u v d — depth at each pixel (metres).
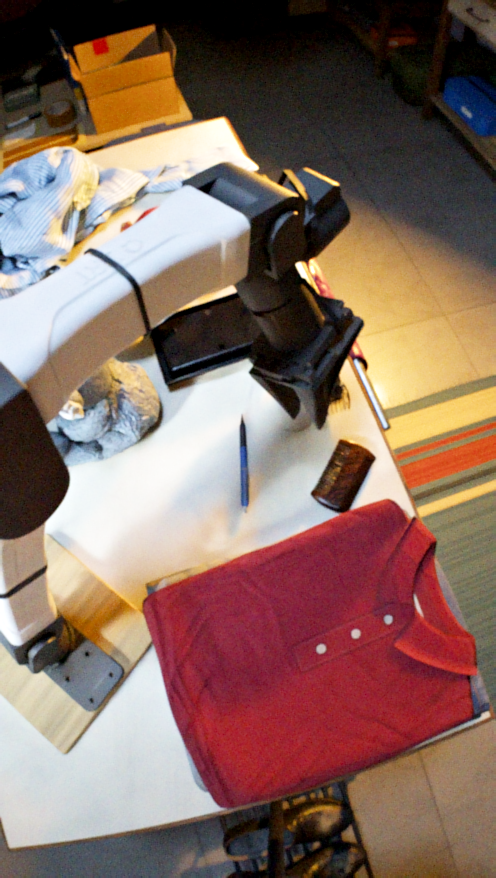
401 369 1.568
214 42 2.471
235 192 0.335
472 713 0.484
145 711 0.583
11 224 0.779
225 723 0.499
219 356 0.736
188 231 0.308
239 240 0.323
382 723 0.491
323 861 0.920
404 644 0.522
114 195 0.858
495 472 1.416
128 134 1.430
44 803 0.543
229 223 0.314
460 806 1.091
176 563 0.650
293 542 0.548
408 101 2.085
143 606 0.545
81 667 0.586
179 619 0.532
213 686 0.516
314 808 0.976
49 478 0.308
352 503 0.663
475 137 1.809
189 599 0.539
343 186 1.900
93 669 0.584
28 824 0.532
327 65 2.293
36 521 0.326
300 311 0.447
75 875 1.084
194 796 0.540
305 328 0.462
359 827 1.098
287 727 0.495
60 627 0.511
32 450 0.277
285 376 0.477
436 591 0.544
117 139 1.337
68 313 0.273
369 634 0.528
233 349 0.736
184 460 0.703
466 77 1.818
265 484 0.681
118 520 0.677
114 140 1.337
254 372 0.525
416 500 1.407
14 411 0.246
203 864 1.087
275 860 0.581
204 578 0.542
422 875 1.030
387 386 1.549
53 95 1.573
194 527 0.667
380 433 0.697
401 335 1.615
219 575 0.541
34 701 0.582
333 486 0.663
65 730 0.567
